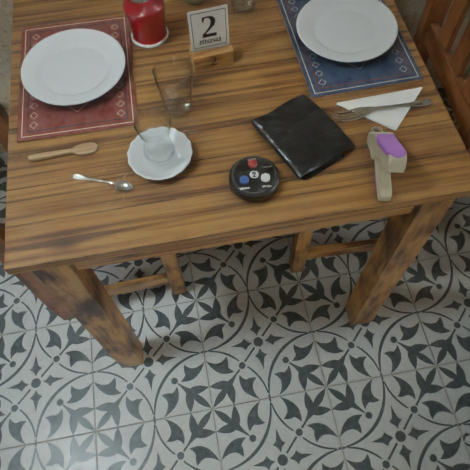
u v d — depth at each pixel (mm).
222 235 822
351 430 1383
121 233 818
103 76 962
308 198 841
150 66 988
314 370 1460
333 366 1464
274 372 1460
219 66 984
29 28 1040
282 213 828
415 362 1465
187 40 1019
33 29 1038
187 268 1618
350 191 845
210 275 1605
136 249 811
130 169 876
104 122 920
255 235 913
